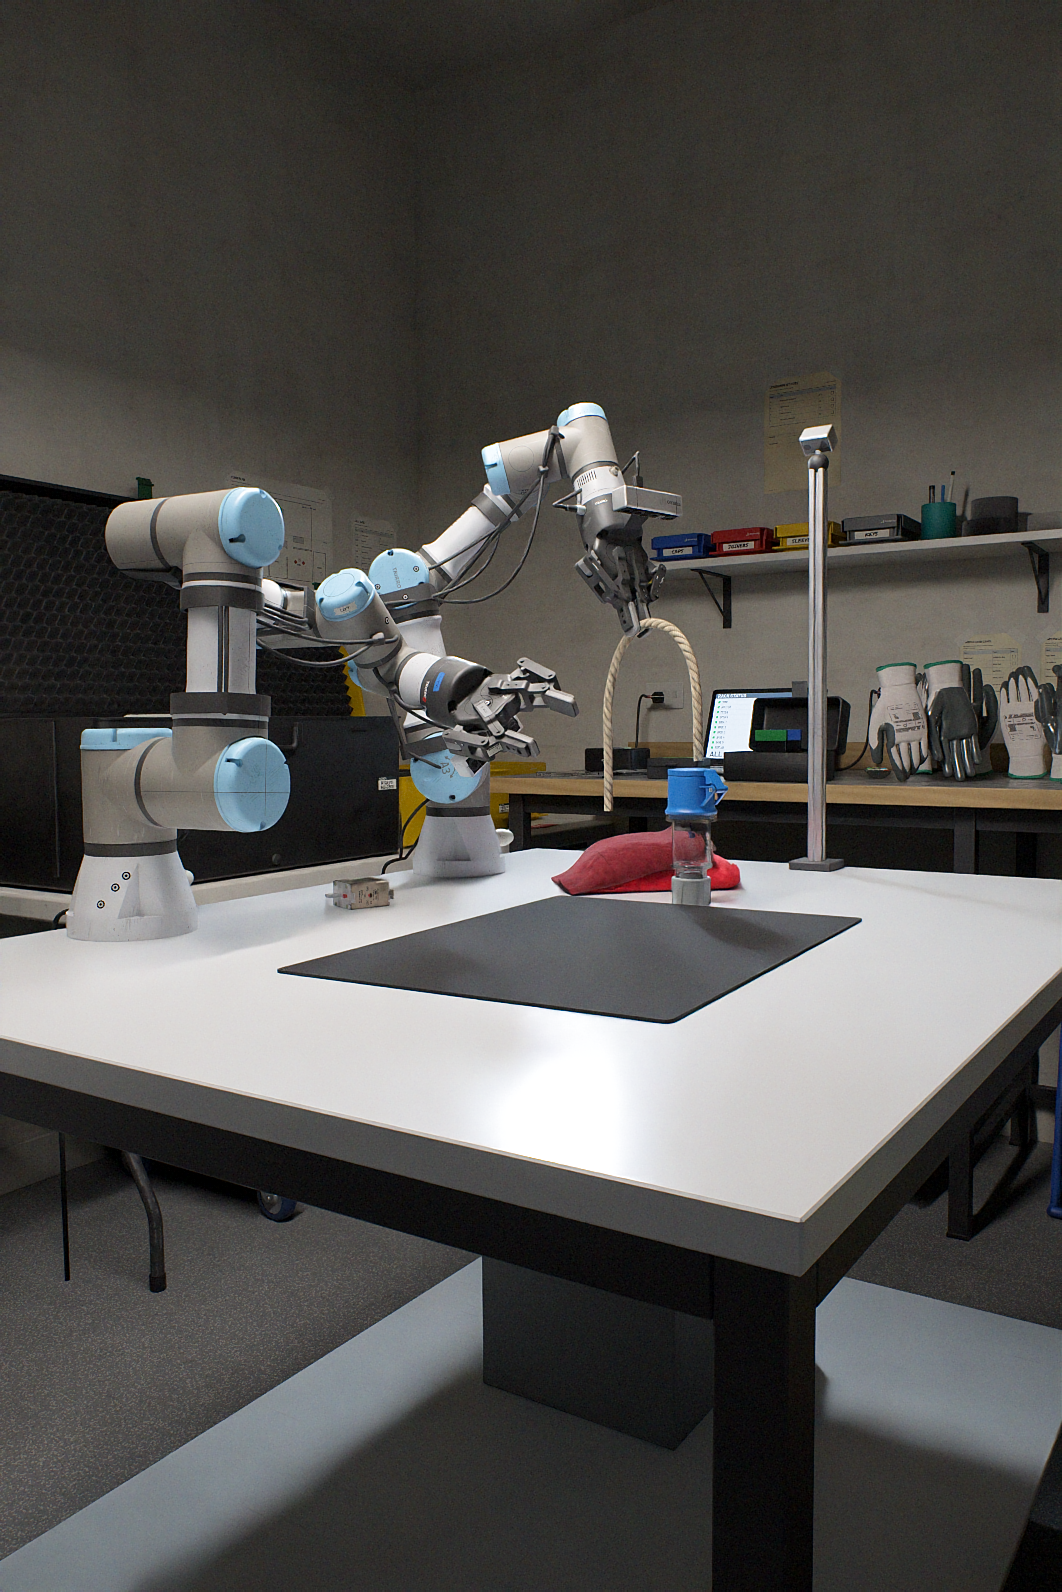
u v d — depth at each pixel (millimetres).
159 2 2932
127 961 1072
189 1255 2344
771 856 3275
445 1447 1332
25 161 2640
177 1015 872
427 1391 1445
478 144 3648
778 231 3163
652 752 3426
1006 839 2945
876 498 3067
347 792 2524
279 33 3274
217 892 2209
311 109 3388
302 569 3409
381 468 3689
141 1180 2199
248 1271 2274
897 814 2411
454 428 3755
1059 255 2804
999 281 2879
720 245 3252
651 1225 547
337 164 3485
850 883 1538
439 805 1647
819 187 3098
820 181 3096
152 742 1177
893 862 3098
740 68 3192
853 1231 596
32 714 2481
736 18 3190
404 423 3776
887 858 3105
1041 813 2265
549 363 3559
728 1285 539
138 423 2919
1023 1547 1490
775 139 3153
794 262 3145
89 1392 1860
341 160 3498
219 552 1126
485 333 3673
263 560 1143
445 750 1508
